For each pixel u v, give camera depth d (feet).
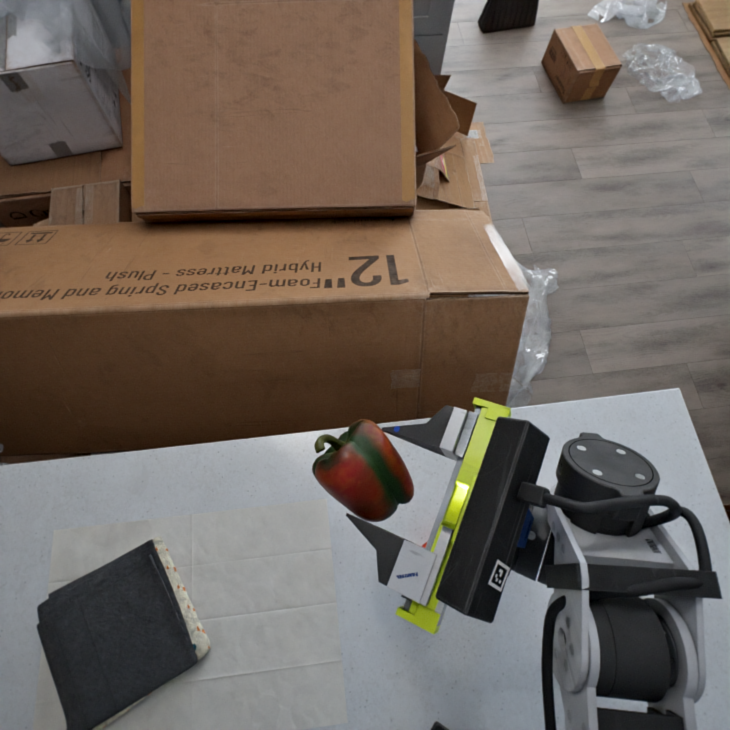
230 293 2.787
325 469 1.369
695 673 0.883
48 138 4.666
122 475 2.525
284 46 3.370
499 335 2.905
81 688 2.112
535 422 2.676
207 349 2.898
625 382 5.948
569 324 6.226
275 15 3.373
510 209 6.877
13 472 2.519
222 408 3.206
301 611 2.308
